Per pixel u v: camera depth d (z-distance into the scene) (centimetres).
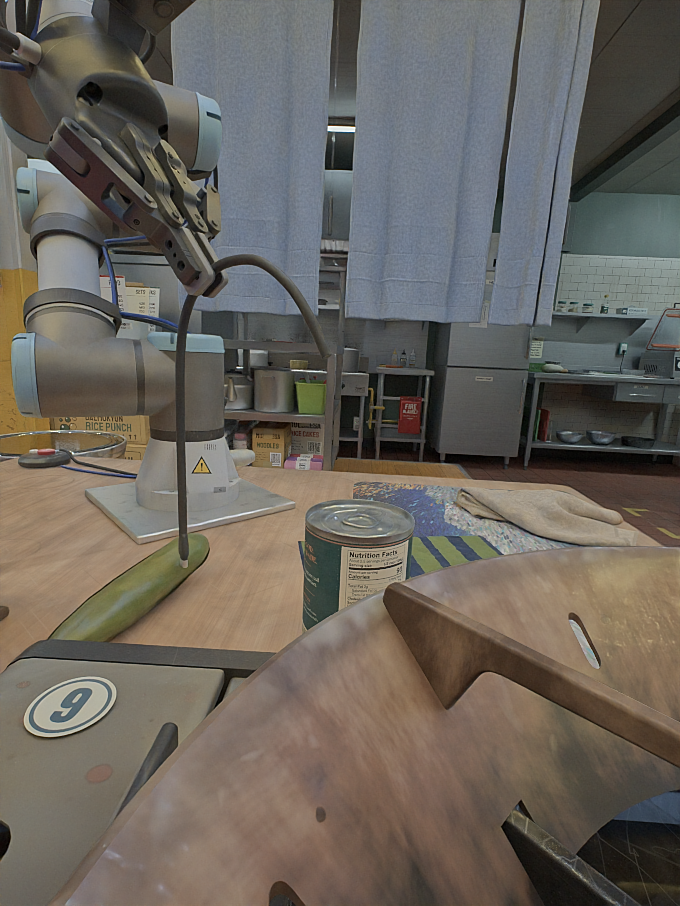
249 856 6.0
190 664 16.1
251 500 59.3
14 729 13.0
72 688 14.5
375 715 8.8
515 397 397.3
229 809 6.2
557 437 429.1
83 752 12.4
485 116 164.0
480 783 9.1
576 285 446.5
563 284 446.9
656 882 11.0
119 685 14.9
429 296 177.6
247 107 168.0
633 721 7.1
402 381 473.0
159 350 52.3
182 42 163.3
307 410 224.7
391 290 178.4
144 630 32.8
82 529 49.9
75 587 38.1
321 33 161.1
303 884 6.2
